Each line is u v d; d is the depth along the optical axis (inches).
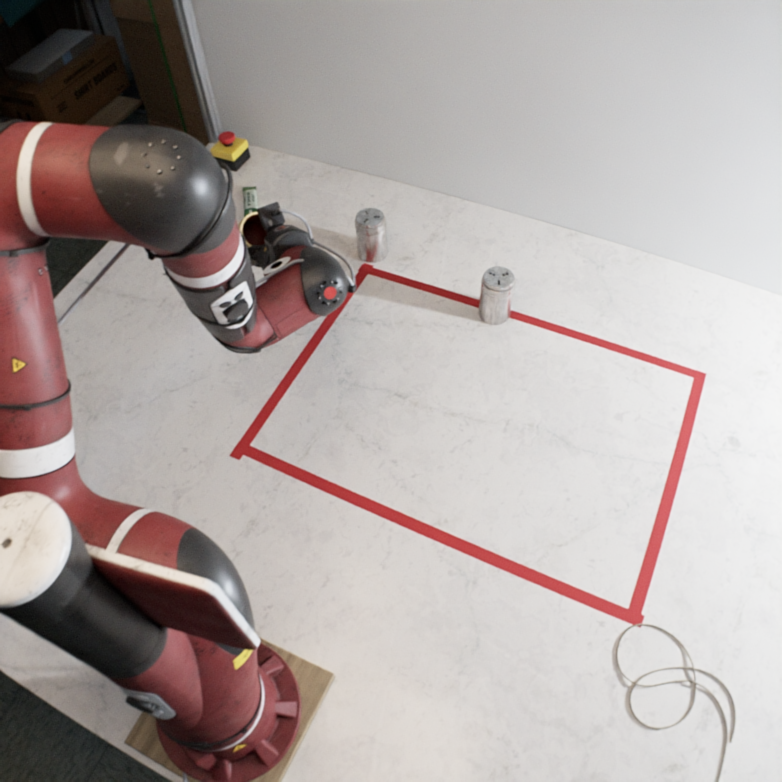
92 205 21.54
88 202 21.48
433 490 44.42
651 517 42.79
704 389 48.40
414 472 45.22
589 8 42.80
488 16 46.37
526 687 37.08
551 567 41.14
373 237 54.23
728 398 47.89
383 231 54.43
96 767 60.17
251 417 48.07
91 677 37.75
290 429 47.41
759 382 48.63
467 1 46.10
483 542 42.24
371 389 49.18
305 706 36.21
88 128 21.86
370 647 38.68
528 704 36.54
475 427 47.10
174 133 21.85
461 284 54.92
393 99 55.69
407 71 52.94
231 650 26.86
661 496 43.62
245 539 42.75
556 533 42.42
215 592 17.99
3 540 16.40
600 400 48.10
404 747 35.43
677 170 49.44
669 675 37.05
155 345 52.17
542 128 51.87
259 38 56.13
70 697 37.05
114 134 21.36
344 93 57.27
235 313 30.60
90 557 17.97
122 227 22.04
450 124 55.30
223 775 33.60
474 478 44.84
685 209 51.75
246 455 46.28
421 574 41.16
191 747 30.87
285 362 50.81
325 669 37.42
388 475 45.14
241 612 27.05
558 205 57.06
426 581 40.90
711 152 47.01
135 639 21.05
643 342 51.04
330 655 38.45
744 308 52.86
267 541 42.64
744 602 39.27
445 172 59.56
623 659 37.73
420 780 34.42
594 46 44.79
